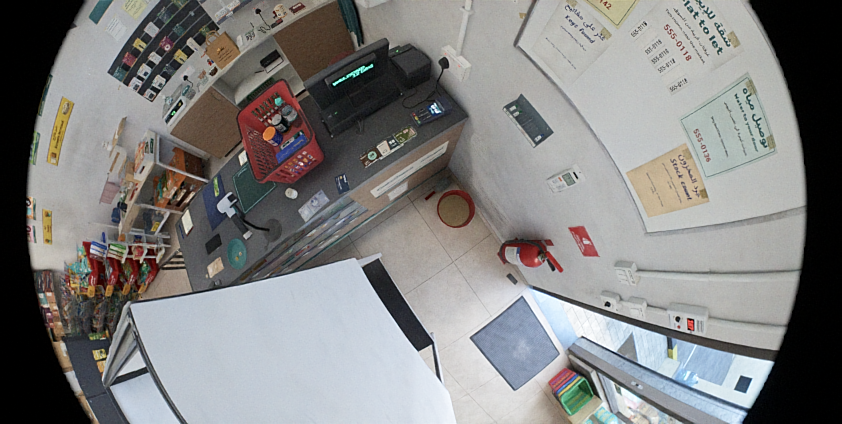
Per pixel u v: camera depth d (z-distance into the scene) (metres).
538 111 0.610
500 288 1.725
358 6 1.121
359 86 0.828
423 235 1.796
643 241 0.435
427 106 0.963
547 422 1.441
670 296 0.352
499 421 1.483
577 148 0.549
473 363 1.617
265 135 0.884
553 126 0.591
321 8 1.215
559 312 1.674
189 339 0.126
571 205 0.717
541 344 1.623
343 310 0.562
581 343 1.524
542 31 0.381
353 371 0.397
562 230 0.854
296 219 0.913
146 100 0.765
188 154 1.590
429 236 1.795
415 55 0.895
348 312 0.582
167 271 1.689
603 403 1.045
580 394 1.320
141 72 0.531
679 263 0.306
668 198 0.298
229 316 0.208
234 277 0.865
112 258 0.838
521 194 1.029
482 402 1.538
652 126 0.272
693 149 0.188
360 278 0.866
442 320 1.686
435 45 0.837
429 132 0.974
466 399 1.549
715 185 0.154
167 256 1.722
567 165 0.631
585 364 1.324
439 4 0.609
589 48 0.306
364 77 0.819
